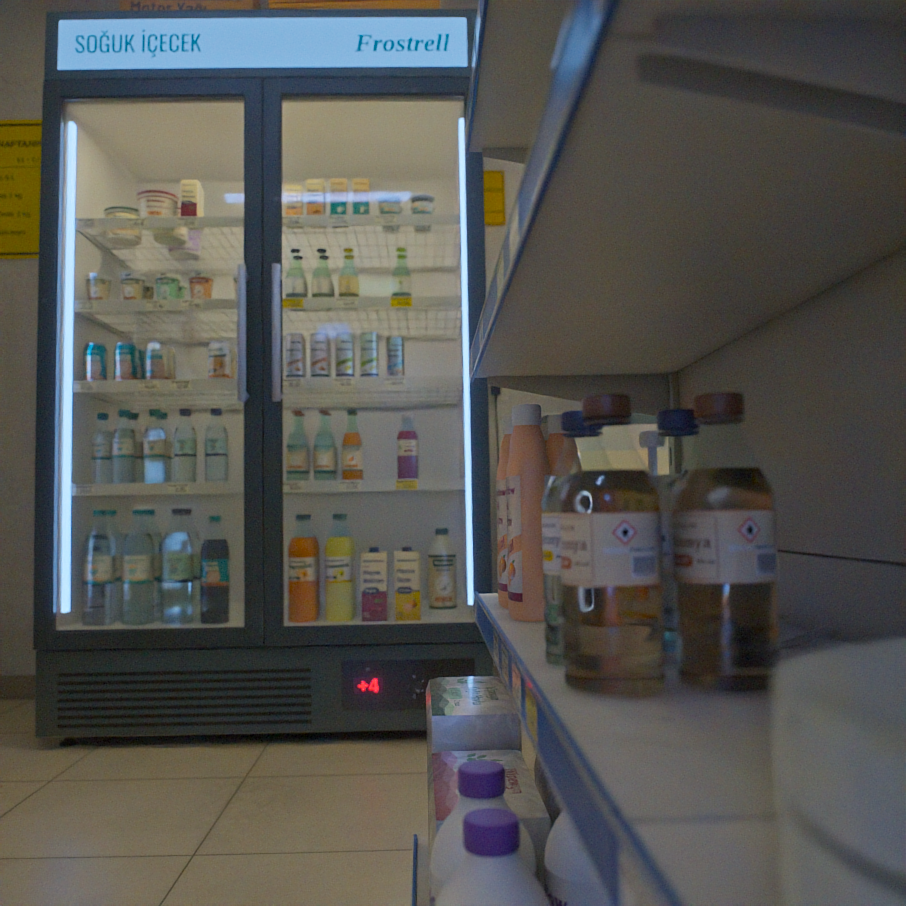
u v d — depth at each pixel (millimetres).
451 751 951
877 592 704
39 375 2243
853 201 550
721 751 424
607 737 455
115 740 2296
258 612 2220
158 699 2208
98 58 2307
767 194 535
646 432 773
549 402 2949
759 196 539
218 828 1641
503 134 1232
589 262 680
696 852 301
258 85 2313
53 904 1321
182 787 1893
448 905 553
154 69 2311
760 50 338
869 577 716
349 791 1851
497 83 1083
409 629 2229
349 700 2221
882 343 690
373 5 2362
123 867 1461
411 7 2363
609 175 501
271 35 2326
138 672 2211
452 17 2346
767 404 926
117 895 1352
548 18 939
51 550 2217
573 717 500
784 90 369
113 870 1449
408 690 2227
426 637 2229
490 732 995
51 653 2208
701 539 561
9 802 1801
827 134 449
